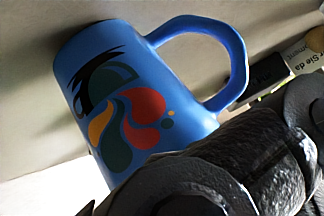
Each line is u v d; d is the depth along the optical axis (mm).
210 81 614
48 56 230
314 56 686
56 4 182
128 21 241
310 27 615
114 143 194
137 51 212
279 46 636
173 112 194
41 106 309
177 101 200
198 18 231
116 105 195
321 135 55
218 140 53
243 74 220
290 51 698
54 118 360
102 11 211
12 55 206
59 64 217
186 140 187
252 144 51
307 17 524
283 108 55
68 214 589
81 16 205
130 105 193
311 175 52
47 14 186
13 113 291
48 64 240
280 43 612
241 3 322
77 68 207
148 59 212
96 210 53
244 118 57
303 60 696
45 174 595
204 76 547
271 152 51
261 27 441
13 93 255
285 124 54
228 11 324
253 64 662
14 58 210
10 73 225
